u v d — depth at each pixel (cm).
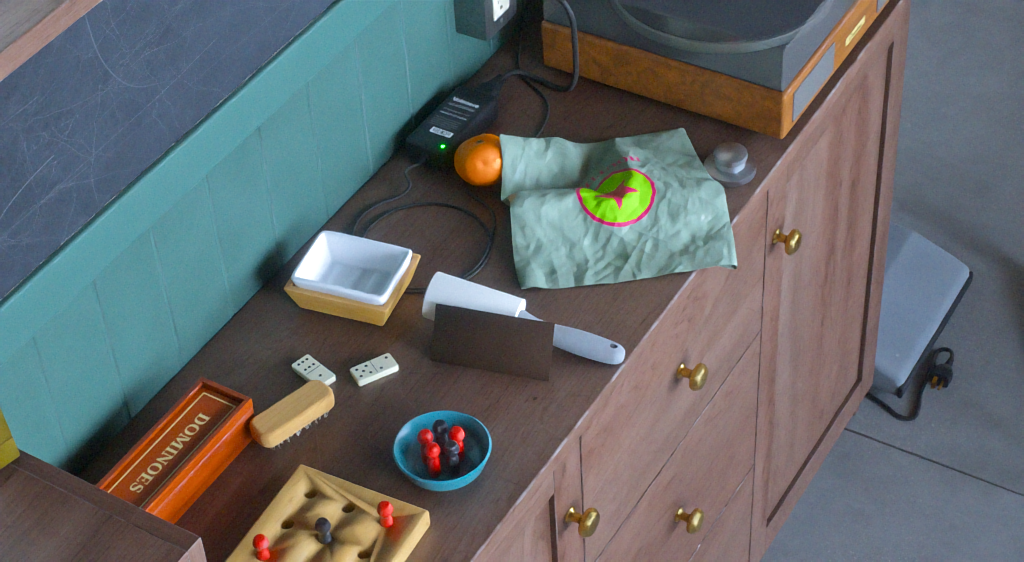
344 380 206.2
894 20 252.9
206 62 195.6
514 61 247.8
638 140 233.3
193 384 207.0
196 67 194.4
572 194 220.4
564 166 227.9
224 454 196.4
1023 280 336.5
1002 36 391.4
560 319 211.3
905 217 351.0
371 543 186.1
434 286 207.1
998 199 353.2
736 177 226.2
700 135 234.1
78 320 190.3
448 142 230.4
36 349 186.0
